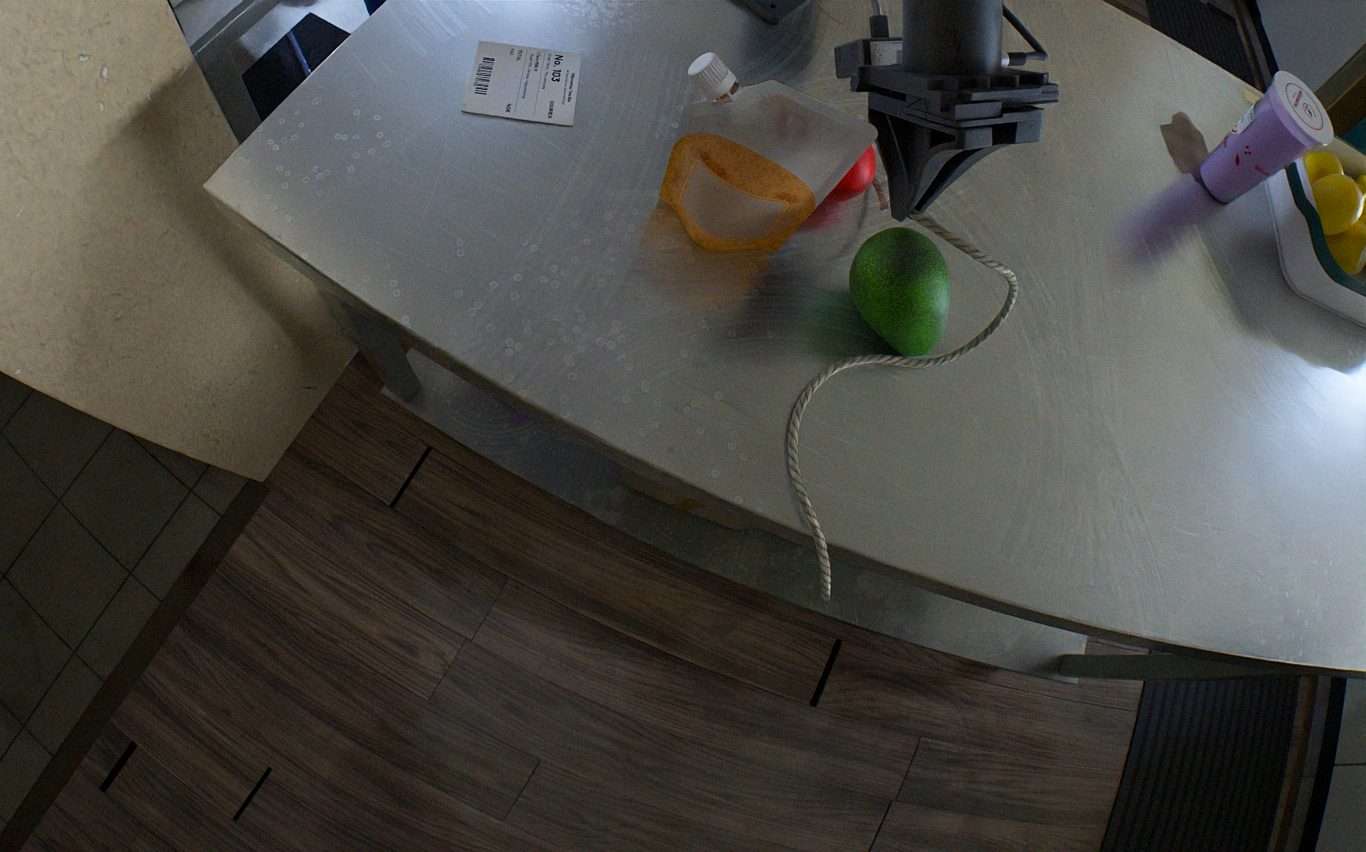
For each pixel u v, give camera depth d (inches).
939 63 13.13
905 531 13.30
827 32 24.18
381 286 16.02
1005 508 13.66
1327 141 16.79
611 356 15.71
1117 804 23.76
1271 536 12.37
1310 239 17.75
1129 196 20.89
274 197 17.10
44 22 14.43
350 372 44.00
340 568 34.93
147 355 22.96
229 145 24.10
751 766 28.94
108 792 20.26
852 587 31.74
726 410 15.11
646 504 34.46
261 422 34.58
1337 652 9.17
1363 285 15.80
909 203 15.17
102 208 18.62
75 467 34.53
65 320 18.09
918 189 14.64
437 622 33.75
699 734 30.40
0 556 28.46
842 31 24.33
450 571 36.15
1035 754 28.06
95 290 19.23
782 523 13.38
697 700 32.00
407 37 21.44
